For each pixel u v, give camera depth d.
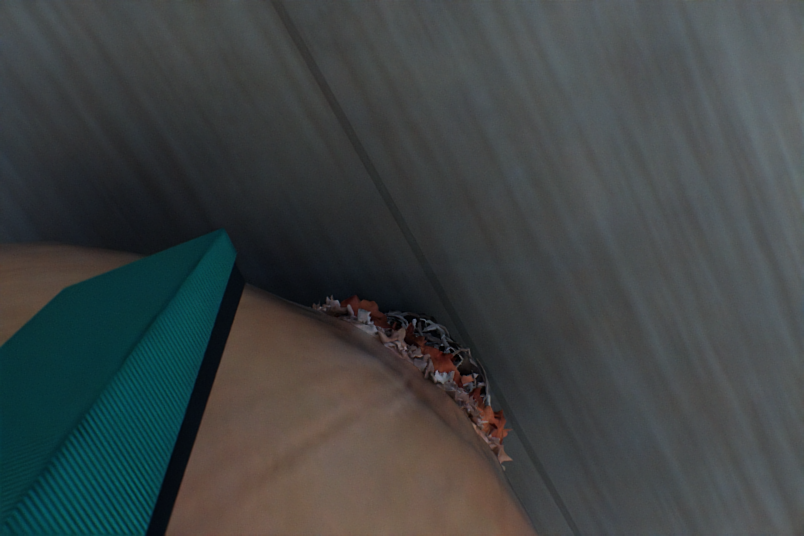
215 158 0.091
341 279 0.096
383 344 0.084
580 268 0.090
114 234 0.098
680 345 0.093
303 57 0.084
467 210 0.089
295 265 0.096
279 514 0.056
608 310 0.092
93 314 0.052
